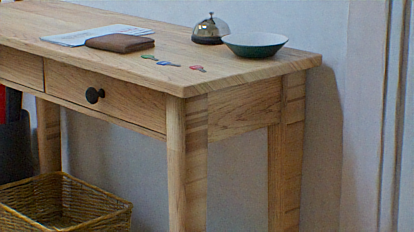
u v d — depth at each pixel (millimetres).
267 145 1871
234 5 1863
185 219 1559
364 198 1683
